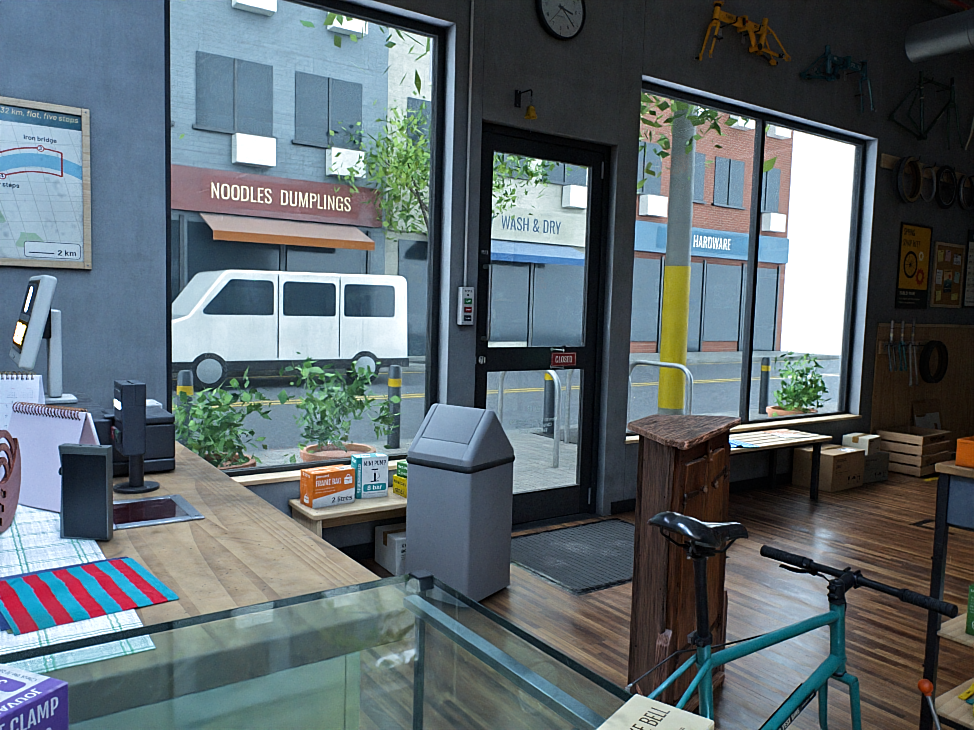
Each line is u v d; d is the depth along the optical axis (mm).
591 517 4826
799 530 4678
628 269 4825
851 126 6071
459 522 3289
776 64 5461
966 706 2232
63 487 1120
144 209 3214
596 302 4797
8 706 503
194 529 1196
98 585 940
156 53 3189
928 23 5386
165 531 1181
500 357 4414
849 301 6484
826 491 5728
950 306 7196
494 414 3379
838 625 1986
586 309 4757
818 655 2973
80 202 3070
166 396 3327
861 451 5917
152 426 1547
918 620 3344
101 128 3098
